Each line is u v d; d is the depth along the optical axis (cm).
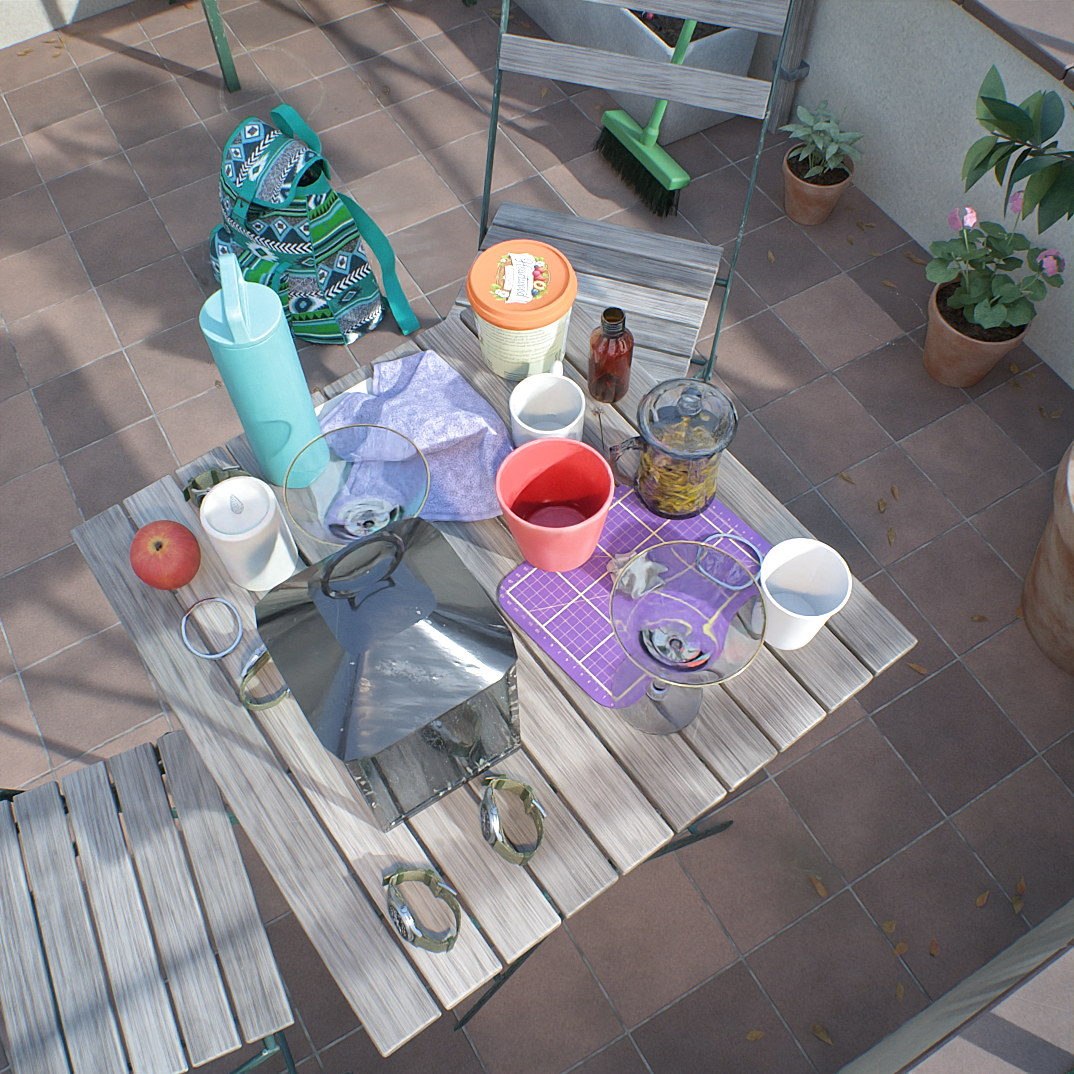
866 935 151.8
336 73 256.0
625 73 145.4
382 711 71.0
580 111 246.6
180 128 246.7
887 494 190.6
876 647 96.5
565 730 93.1
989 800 161.6
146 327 214.6
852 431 197.9
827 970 149.5
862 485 191.7
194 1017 104.9
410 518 80.6
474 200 231.8
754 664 95.9
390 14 268.3
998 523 187.1
